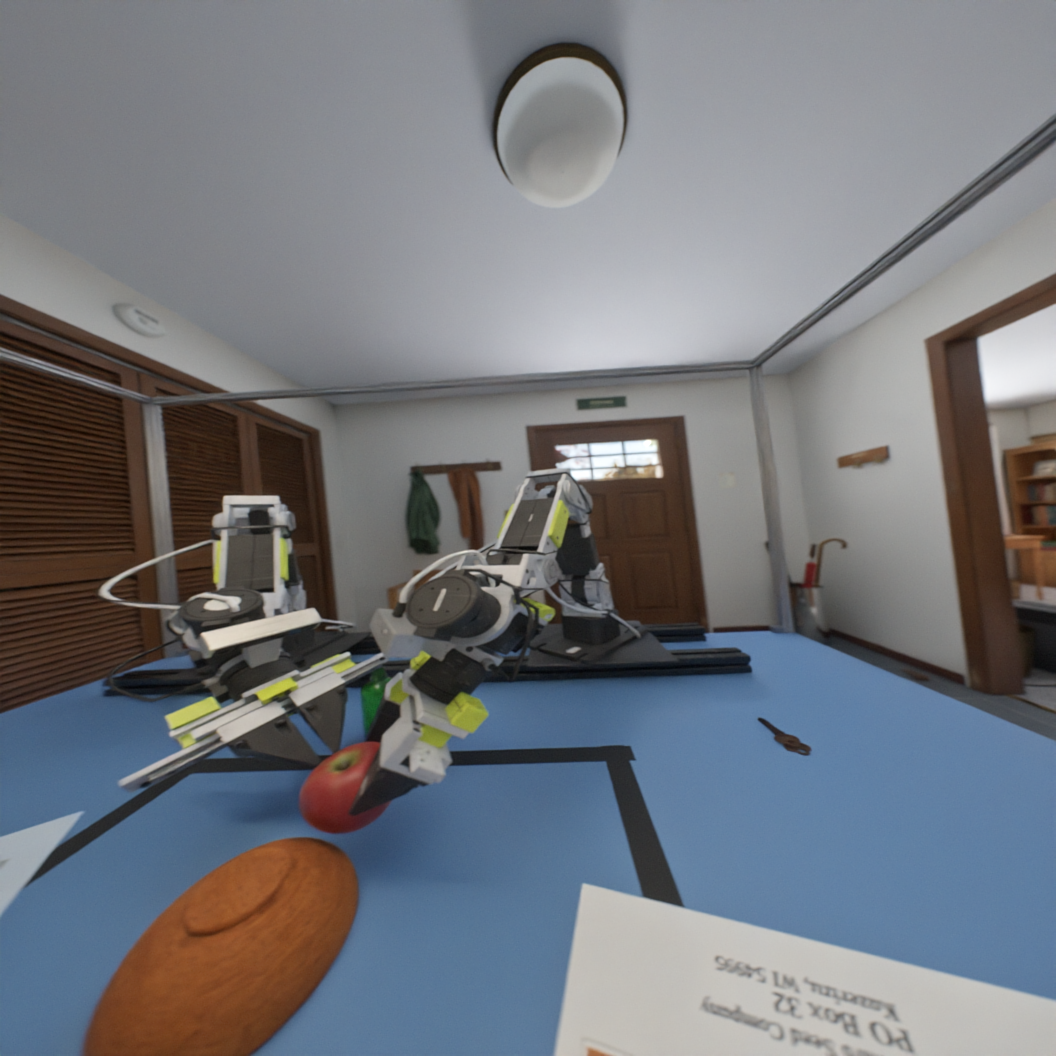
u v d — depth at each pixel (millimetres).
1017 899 211
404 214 1003
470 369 1975
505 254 1166
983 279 1238
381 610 316
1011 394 2893
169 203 937
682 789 311
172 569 773
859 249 1222
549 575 364
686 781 321
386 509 2364
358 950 202
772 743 369
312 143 812
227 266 1159
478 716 253
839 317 1637
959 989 172
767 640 680
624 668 551
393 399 2352
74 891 245
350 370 1917
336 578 2205
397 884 239
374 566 2363
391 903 227
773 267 1289
